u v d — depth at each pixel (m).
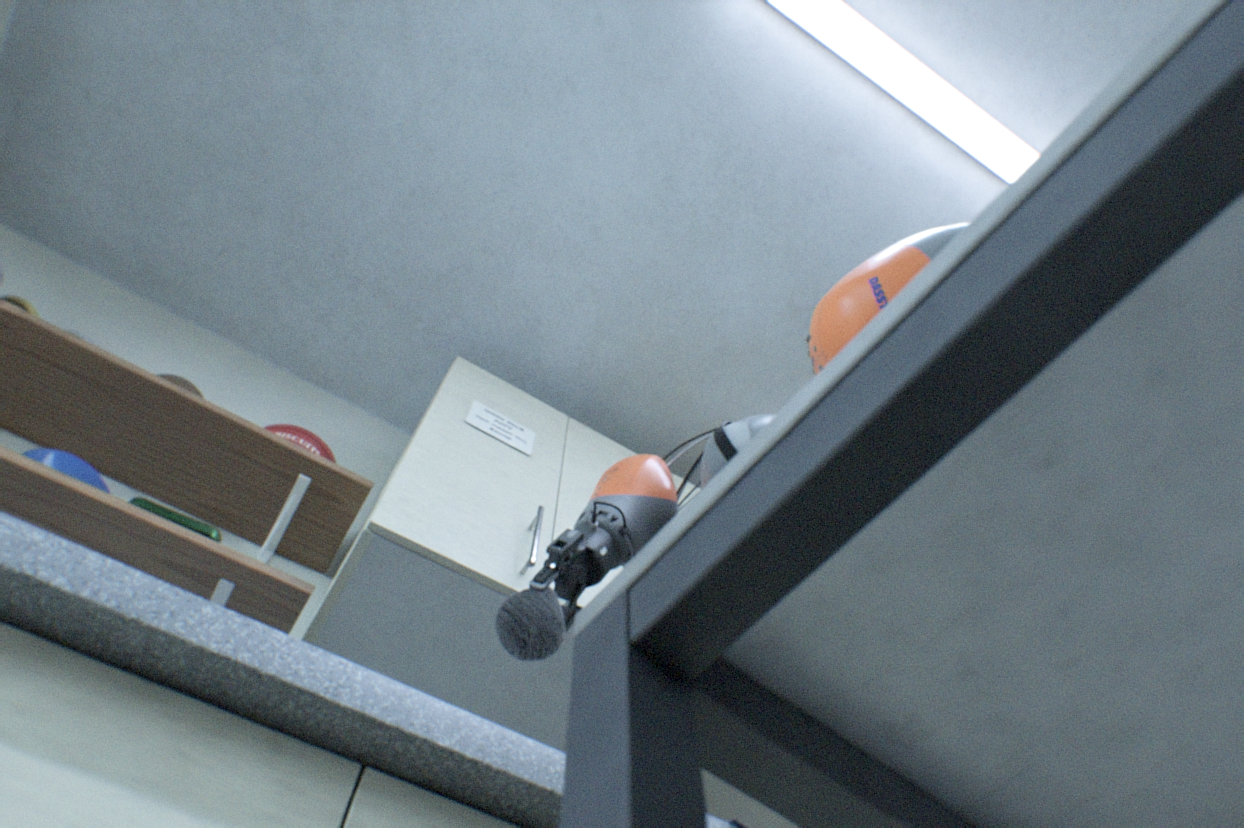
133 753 0.449
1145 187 0.243
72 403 1.289
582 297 1.852
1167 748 0.405
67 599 0.465
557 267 1.819
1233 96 0.231
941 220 1.778
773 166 1.723
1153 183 0.242
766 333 1.895
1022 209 0.277
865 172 1.730
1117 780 0.416
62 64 1.622
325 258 1.806
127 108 1.660
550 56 1.622
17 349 1.247
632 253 1.806
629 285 1.840
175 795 0.443
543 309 1.864
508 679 1.274
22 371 1.263
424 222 1.771
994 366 0.269
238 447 1.328
